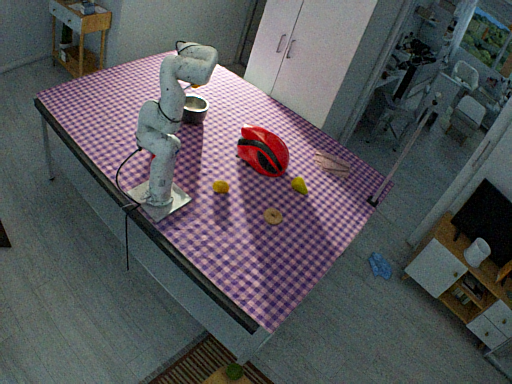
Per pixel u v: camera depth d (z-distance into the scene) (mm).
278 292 1311
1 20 2506
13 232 1854
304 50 2087
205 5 3115
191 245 1350
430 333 2198
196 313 1664
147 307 1843
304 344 1942
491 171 2010
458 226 2161
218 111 2019
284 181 1750
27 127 2493
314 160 1935
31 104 2699
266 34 2210
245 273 1331
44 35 3090
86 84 1895
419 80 4837
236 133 1915
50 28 3091
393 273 2501
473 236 2103
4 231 1674
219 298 1232
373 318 2182
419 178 3528
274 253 1433
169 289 1711
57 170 2293
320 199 1733
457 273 2063
